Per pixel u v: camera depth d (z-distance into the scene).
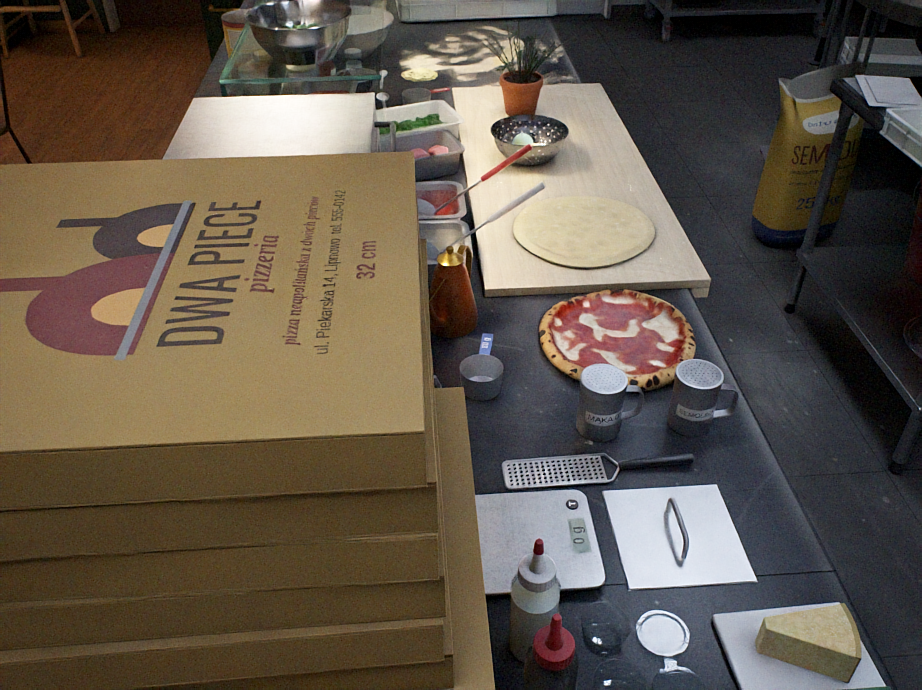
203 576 0.471
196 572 0.469
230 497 0.427
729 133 4.502
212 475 0.417
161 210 0.589
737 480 1.231
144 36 5.926
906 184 3.943
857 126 3.278
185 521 0.440
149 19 6.094
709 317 3.134
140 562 0.461
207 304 0.495
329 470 0.420
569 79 2.585
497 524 1.144
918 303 2.729
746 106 4.809
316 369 0.446
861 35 3.753
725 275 3.367
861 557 2.240
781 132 3.279
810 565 1.108
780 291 3.271
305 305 0.494
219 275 0.521
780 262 3.444
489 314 1.576
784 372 2.870
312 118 1.637
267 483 0.423
